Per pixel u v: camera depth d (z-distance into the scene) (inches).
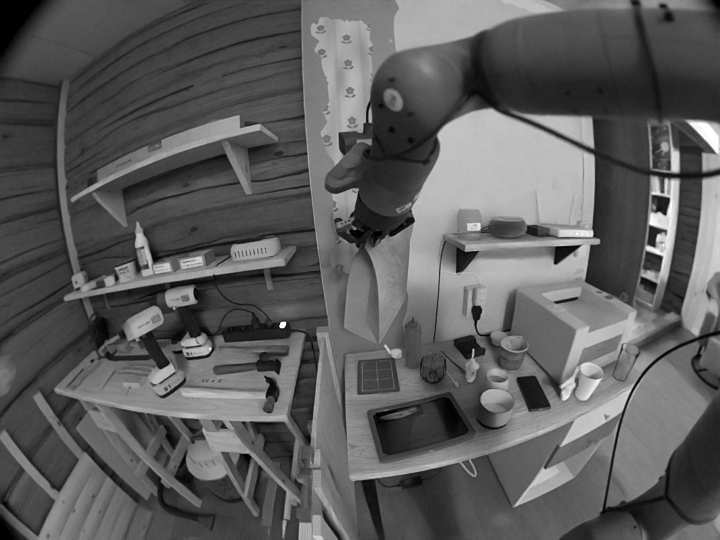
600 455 37.13
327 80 26.14
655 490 4.30
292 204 33.09
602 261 39.72
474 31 24.41
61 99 15.58
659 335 67.65
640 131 24.27
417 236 34.78
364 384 32.24
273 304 38.06
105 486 22.64
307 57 24.54
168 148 21.84
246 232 33.44
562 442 24.28
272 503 37.84
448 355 36.63
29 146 12.53
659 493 3.89
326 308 36.95
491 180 32.98
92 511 16.09
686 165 55.00
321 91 26.63
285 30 23.53
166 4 14.96
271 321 36.32
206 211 31.89
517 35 3.36
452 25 23.99
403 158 8.59
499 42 3.74
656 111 2.31
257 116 28.03
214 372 27.71
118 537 18.01
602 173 35.02
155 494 32.63
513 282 39.05
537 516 30.28
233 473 29.42
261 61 25.02
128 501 26.43
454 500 38.06
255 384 26.97
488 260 37.18
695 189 53.72
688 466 2.53
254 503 34.90
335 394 38.98
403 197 11.31
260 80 26.12
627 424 41.16
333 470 24.89
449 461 20.92
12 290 13.49
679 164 58.45
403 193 11.01
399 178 10.00
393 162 9.21
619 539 4.07
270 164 30.75
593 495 29.40
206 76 24.25
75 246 28.37
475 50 4.82
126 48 17.81
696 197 54.28
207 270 27.35
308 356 41.40
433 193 32.94
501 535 28.99
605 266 39.20
